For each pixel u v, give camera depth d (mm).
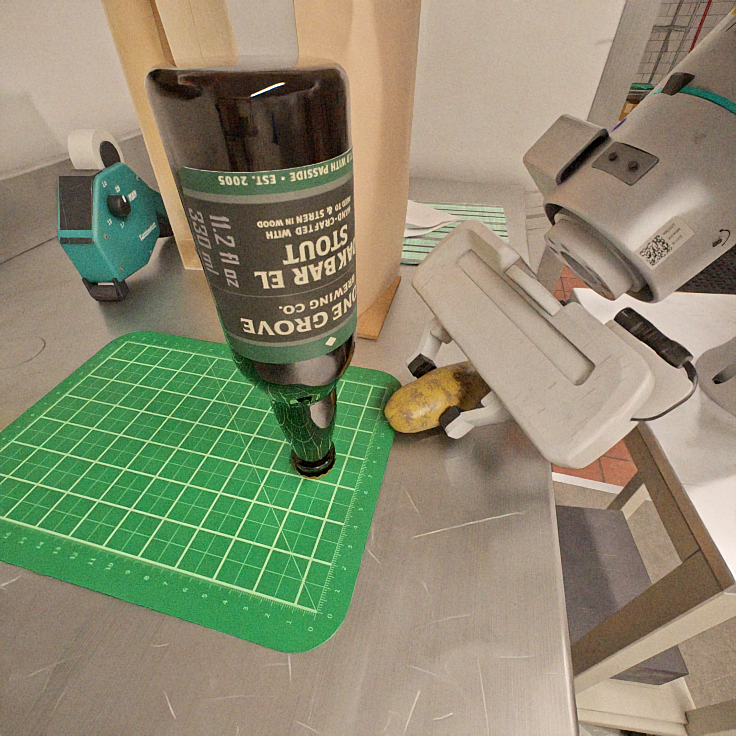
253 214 128
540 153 251
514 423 313
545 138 252
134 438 302
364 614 215
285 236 135
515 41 627
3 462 287
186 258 499
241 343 170
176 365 364
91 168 415
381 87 304
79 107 613
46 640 208
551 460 221
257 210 127
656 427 393
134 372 358
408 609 216
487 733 179
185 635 208
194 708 187
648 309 548
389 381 346
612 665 453
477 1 608
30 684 194
